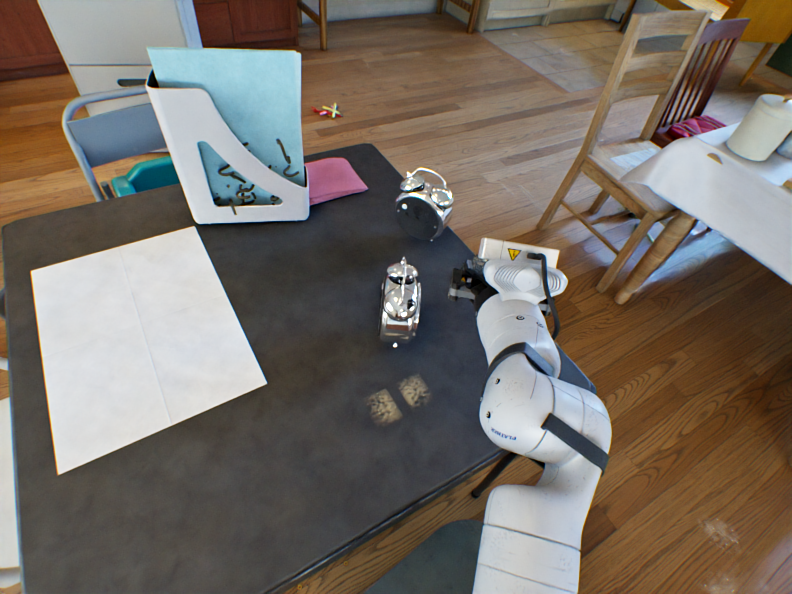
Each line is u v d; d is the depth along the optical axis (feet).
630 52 4.906
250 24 9.736
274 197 3.000
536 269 1.522
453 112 9.271
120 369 2.216
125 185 3.595
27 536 1.715
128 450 1.968
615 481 4.504
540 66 11.417
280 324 2.497
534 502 0.982
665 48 13.476
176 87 2.327
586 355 5.518
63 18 5.559
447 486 2.044
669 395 5.252
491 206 7.292
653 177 4.486
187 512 1.834
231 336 2.411
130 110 3.600
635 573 3.968
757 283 6.750
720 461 4.765
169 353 2.304
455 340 2.552
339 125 8.452
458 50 11.529
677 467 4.670
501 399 1.097
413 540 3.963
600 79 11.293
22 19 7.756
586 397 1.126
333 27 11.671
